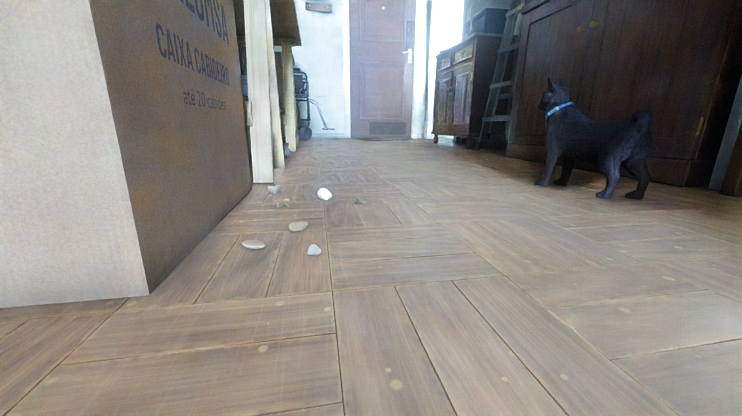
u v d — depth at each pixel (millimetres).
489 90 2225
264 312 296
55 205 286
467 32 2381
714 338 265
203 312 295
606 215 628
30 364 230
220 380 217
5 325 274
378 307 305
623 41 1091
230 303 310
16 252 289
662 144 976
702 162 913
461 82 2360
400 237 495
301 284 348
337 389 211
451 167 1316
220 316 289
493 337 264
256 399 203
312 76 3671
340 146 2501
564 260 416
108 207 294
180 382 215
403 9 3669
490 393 209
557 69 1391
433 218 599
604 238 499
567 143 848
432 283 352
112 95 277
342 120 3866
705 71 862
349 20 3591
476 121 2267
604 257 426
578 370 229
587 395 208
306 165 1345
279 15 1564
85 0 252
